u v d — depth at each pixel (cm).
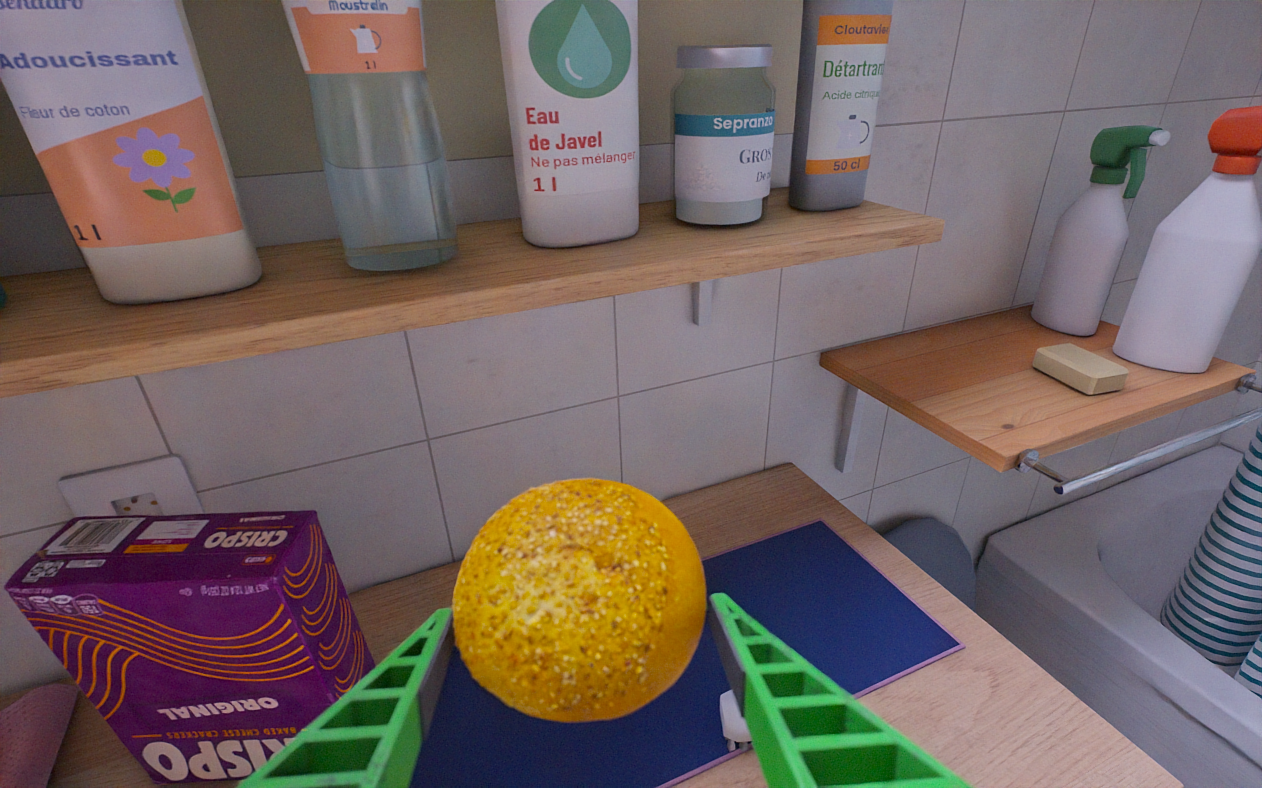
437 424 62.2
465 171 53.4
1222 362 73.8
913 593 63.9
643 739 50.6
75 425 49.7
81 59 31.7
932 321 85.3
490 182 54.6
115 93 32.8
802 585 64.8
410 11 36.7
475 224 54.1
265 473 57.4
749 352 74.5
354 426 58.9
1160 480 128.3
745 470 82.8
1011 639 114.7
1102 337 80.8
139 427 51.6
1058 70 75.4
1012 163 78.8
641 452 74.4
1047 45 73.1
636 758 49.2
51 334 33.9
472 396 62.5
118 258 36.0
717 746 50.0
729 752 49.5
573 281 41.0
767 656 17.3
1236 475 90.0
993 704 53.0
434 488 65.2
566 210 45.2
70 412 49.2
